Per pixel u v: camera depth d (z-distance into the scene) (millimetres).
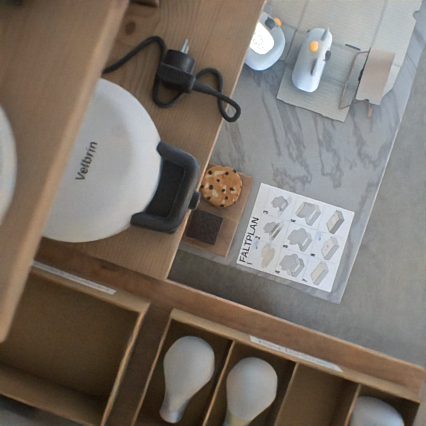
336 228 927
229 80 554
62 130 220
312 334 544
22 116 220
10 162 214
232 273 1681
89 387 538
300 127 935
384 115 936
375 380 524
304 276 924
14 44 221
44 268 505
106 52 234
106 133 462
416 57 940
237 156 932
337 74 936
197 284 1680
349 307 1677
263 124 935
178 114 552
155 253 547
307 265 925
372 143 934
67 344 540
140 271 546
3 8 222
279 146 933
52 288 542
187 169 484
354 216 929
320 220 928
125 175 461
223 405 538
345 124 935
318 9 940
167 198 506
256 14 557
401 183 1693
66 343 540
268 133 934
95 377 539
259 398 483
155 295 545
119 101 469
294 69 887
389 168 1695
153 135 483
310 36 849
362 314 1677
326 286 923
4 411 490
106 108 464
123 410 540
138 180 466
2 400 511
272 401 498
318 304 1678
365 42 938
